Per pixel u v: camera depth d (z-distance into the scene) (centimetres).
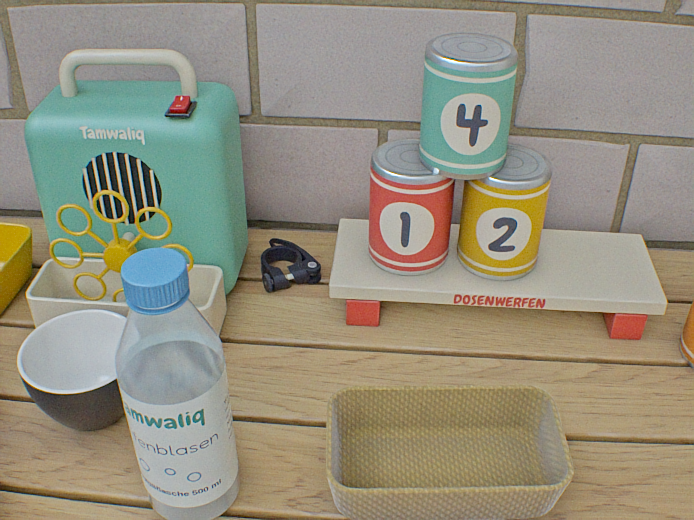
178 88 67.6
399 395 58.6
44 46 75.1
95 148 64.2
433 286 68.5
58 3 72.6
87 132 63.7
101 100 65.7
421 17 70.5
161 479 50.3
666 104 73.0
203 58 74.7
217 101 66.0
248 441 59.9
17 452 58.4
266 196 83.3
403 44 72.2
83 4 72.4
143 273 43.6
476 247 68.1
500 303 68.1
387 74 74.0
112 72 76.3
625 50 70.3
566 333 70.2
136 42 74.2
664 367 66.3
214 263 70.4
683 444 60.2
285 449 59.2
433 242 68.0
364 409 59.2
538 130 76.3
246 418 62.4
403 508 52.0
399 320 71.7
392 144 68.5
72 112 64.2
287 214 84.4
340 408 58.5
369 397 58.7
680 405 62.6
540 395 58.1
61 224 65.2
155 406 46.1
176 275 43.5
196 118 63.3
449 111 60.4
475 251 68.4
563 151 77.1
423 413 59.4
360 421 59.8
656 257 79.9
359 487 55.8
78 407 55.6
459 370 66.3
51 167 65.7
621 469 57.3
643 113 73.8
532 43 70.9
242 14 71.8
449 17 70.2
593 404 62.9
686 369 66.1
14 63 76.7
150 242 69.4
